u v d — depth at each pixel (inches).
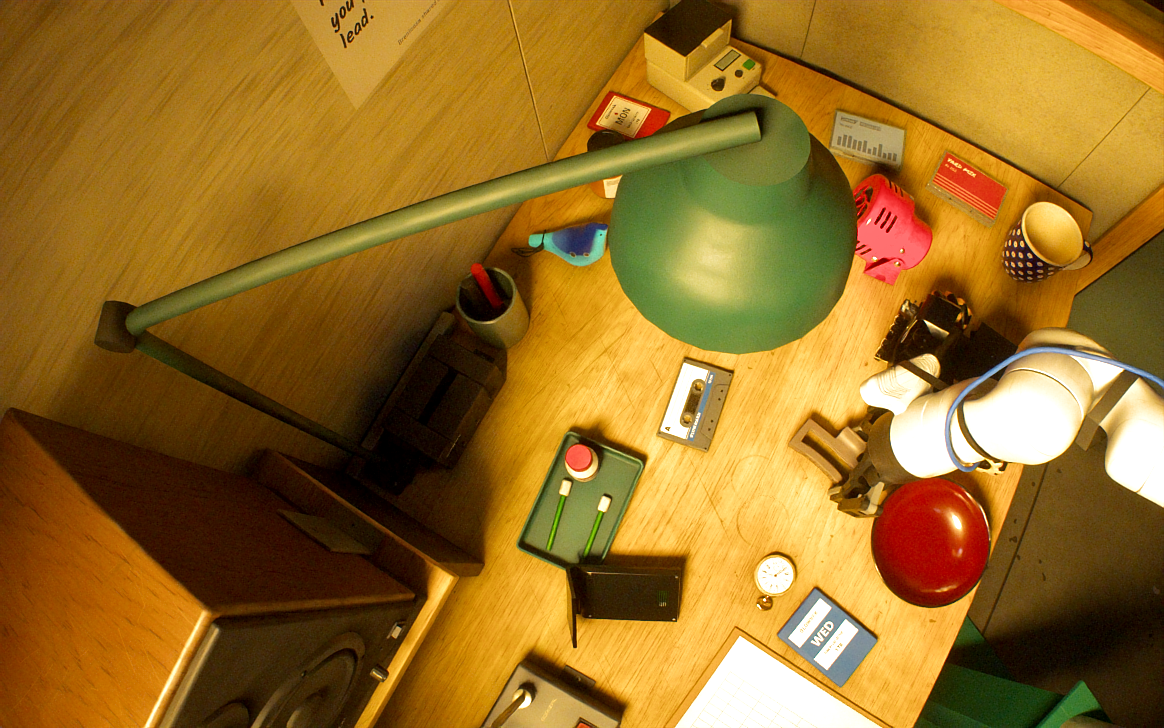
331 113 19.26
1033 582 54.17
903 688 26.73
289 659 13.32
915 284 32.12
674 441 30.64
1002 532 55.83
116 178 13.32
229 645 10.68
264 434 23.90
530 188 10.51
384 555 22.35
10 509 10.90
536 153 34.16
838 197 11.51
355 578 18.06
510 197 10.62
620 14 34.44
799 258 11.16
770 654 27.65
